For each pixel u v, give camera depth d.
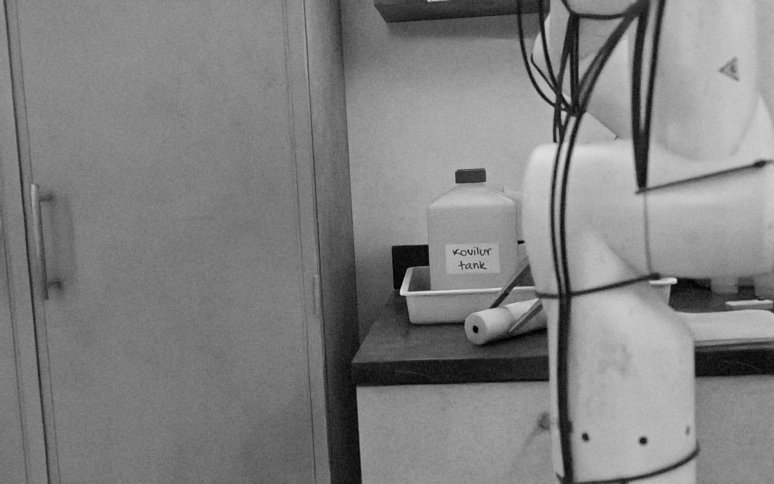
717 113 0.705
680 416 0.749
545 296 0.773
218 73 1.291
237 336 1.328
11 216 1.335
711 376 1.083
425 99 1.660
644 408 0.736
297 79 1.282
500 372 1.091
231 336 1.329
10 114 1.320
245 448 1.345
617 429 0.740
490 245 1.341
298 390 1.328
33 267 1.345
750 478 1.091
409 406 1.119
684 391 0.751
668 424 0.742
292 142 1.291
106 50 1.302
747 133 0.712
